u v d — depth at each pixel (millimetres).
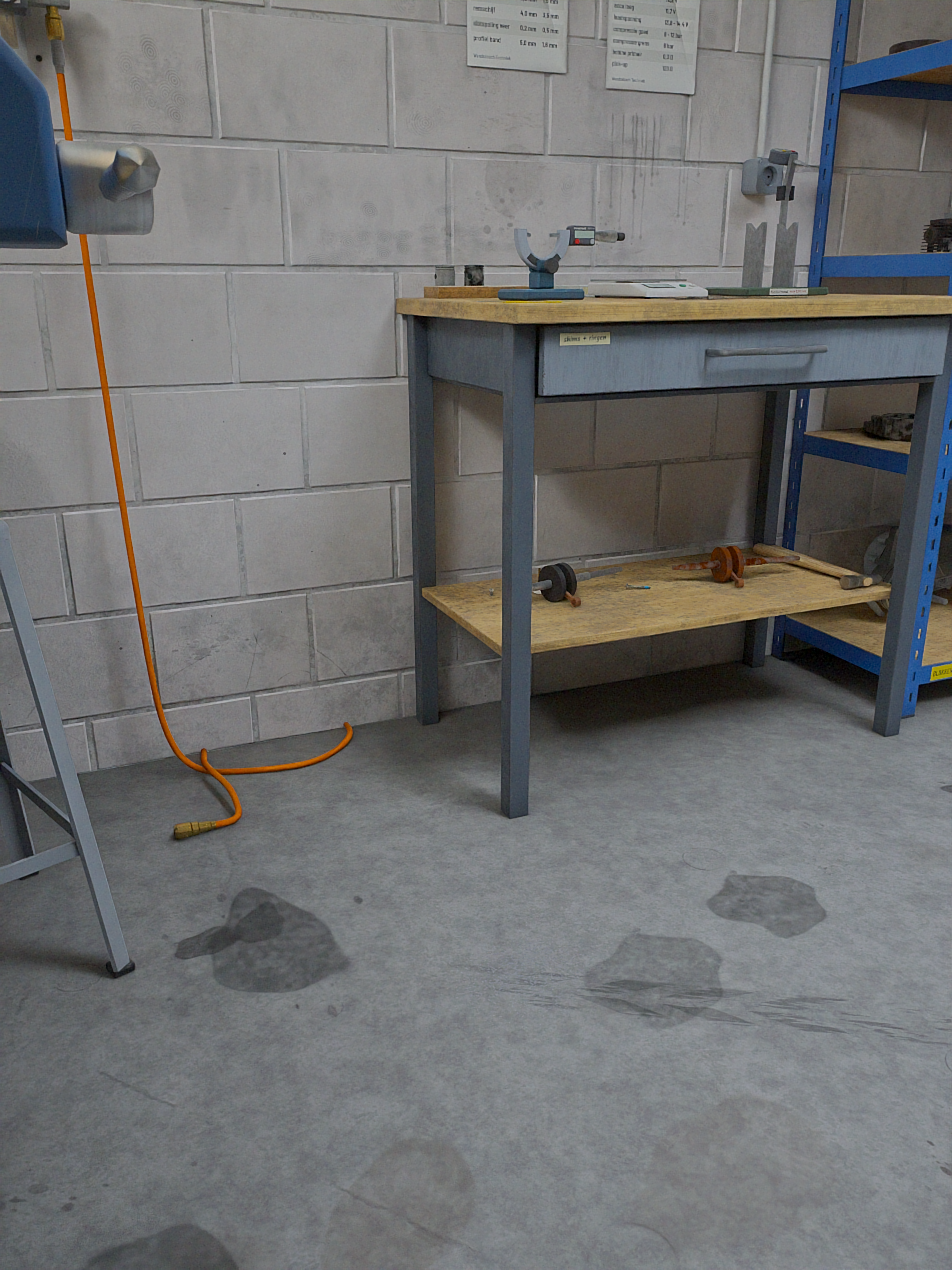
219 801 1958
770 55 2179
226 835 1839
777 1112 1228
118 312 1848
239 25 1790
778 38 2196
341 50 1865
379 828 1860
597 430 2305
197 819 1893
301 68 1848
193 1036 1353
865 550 2732
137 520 1968
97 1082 1277
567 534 2354
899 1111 1230
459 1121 1215
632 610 2025
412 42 1909
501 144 2030
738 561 2182
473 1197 1116
